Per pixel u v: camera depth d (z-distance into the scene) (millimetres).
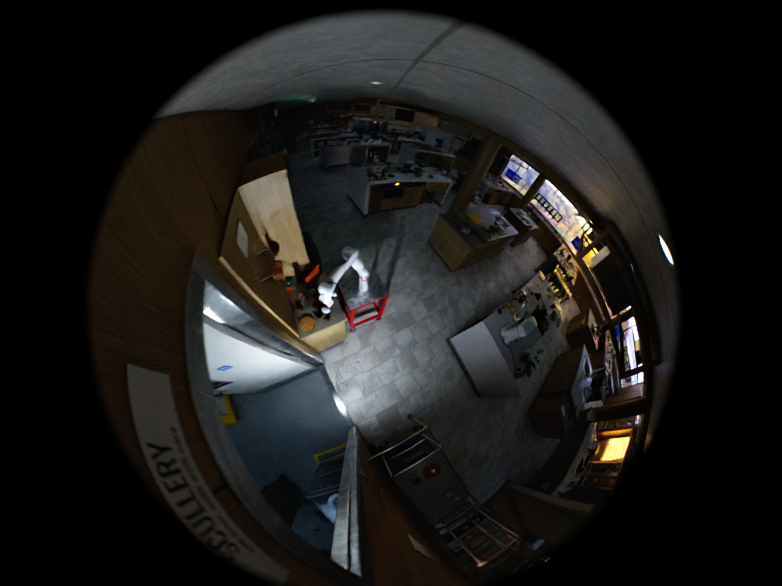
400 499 1112
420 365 2364
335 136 4614
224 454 140
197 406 148
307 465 1517
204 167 251
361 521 315
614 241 523
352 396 2059
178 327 175
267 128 2913
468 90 203
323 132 5056
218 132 255
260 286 793
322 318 1506
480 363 2001
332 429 1824
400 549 233
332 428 1830
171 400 95
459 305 2895
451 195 4789
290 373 1577
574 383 1591
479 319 2843
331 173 4418
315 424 1813
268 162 777
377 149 4473
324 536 849
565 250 3710
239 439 1423
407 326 2587
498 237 2624
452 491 932
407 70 165
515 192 4836
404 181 2999
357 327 2468
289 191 864
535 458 1692
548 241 4451
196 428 119
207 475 72
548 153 412
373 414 1994
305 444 1659
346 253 1119
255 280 735
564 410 1450
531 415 2114
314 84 333
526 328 1386
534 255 4375
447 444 1890
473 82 128
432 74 160
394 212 3748
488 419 2095
